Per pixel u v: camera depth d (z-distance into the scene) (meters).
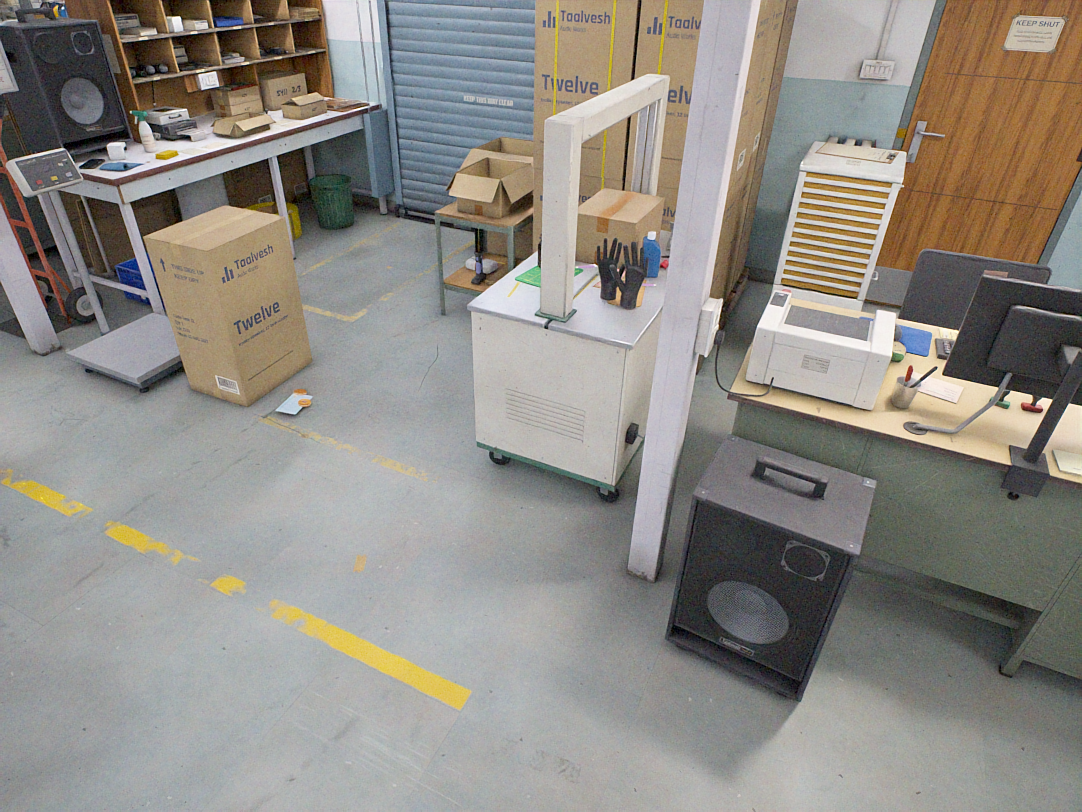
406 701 1.975
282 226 3.124
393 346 3.696
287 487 2.738
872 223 2.917
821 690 2.021
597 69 2.996
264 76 4.766
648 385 2.628
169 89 4.346
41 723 1.907
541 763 1.831
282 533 2.526
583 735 1.897
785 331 1.896
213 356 3.114
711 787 1.784
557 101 3.146
